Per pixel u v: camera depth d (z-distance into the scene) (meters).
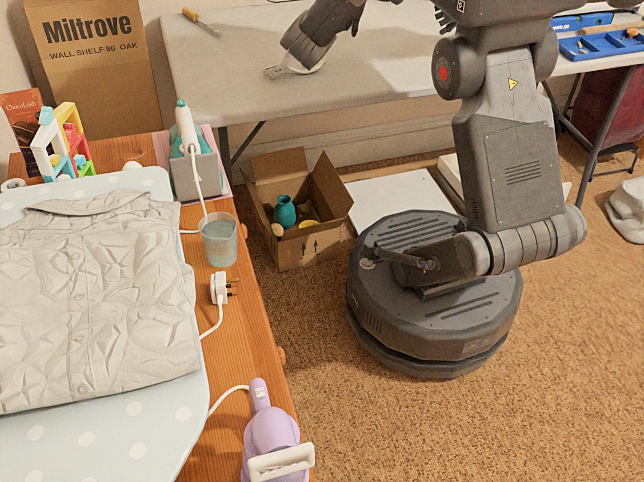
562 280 2.066
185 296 0.854
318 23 1.185
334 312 1.944
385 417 1.686
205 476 0.815
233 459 0.833
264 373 0.931
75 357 0.763
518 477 1.574
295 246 1.989
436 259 1.409
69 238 0.952
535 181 1.268
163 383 0.793
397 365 1.735
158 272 0.876
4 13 1.635
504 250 1.246
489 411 1.707
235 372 0.931
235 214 1.193
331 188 2.070
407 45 1.715
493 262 1.250
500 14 1.092
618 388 1.771
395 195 2.301
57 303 0.853
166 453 0.725
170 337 0.787
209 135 1.361
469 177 1.262
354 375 1.780
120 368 0.761
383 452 1.613
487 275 1.286
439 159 2.361
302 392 1.735
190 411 0.765
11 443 0.729
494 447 1.631
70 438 0.736
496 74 1.201
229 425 0.868
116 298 0.860
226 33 1.739
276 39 1.721
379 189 2.324
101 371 0.756
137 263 0.896
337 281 2.038
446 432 1.659
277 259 2.013
